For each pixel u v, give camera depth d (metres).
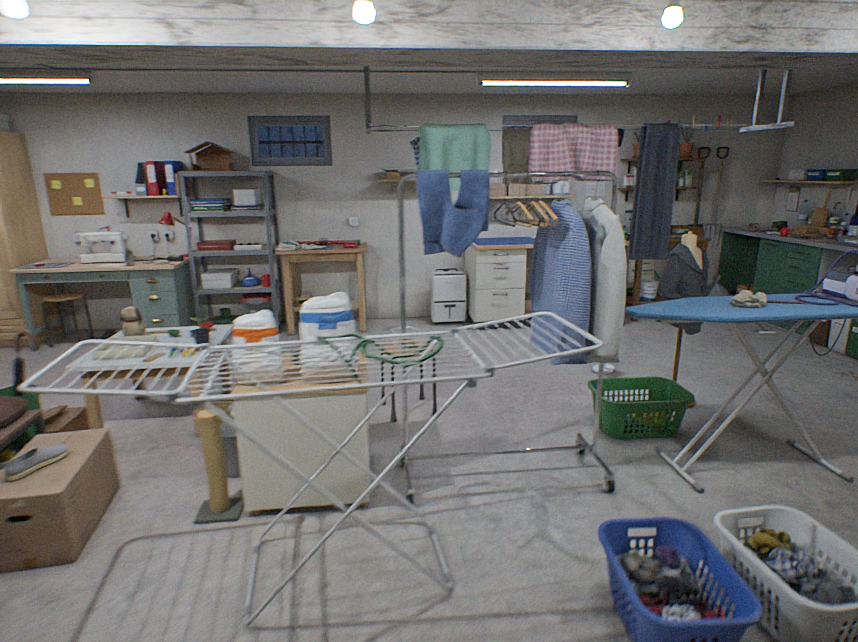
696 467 2.980
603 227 2.427
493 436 3.353
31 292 5.252
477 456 3.121
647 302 5.806
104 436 2.696
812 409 3.675
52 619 2.010
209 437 2.487
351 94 5.464
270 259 5.354
